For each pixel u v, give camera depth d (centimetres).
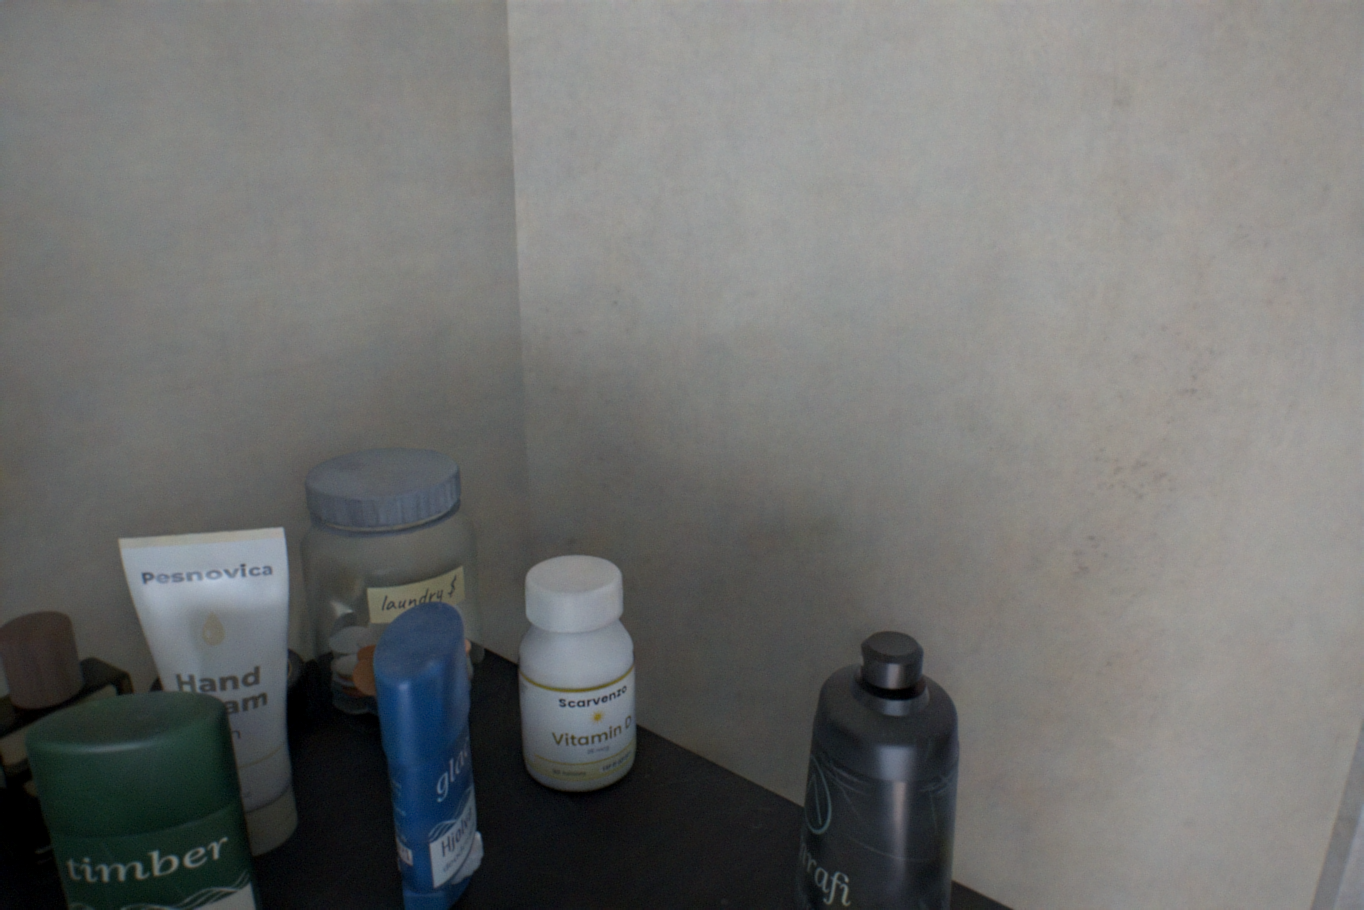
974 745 85.3
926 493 77.6
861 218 70.5
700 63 66.4
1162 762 87.6
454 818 40.1
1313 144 71.3
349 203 59.2
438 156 63.0
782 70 67.0
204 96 51.6
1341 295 75.2
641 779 48.9
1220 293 74.4
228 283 54.8
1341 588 83.5
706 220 69.7
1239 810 90.1
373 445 64.0
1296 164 71.7
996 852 89.2
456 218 65.0
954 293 72.8
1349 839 89.6
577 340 71.7
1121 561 80.8
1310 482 80.0
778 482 76.3
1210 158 71.1
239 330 55.8
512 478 73.5
